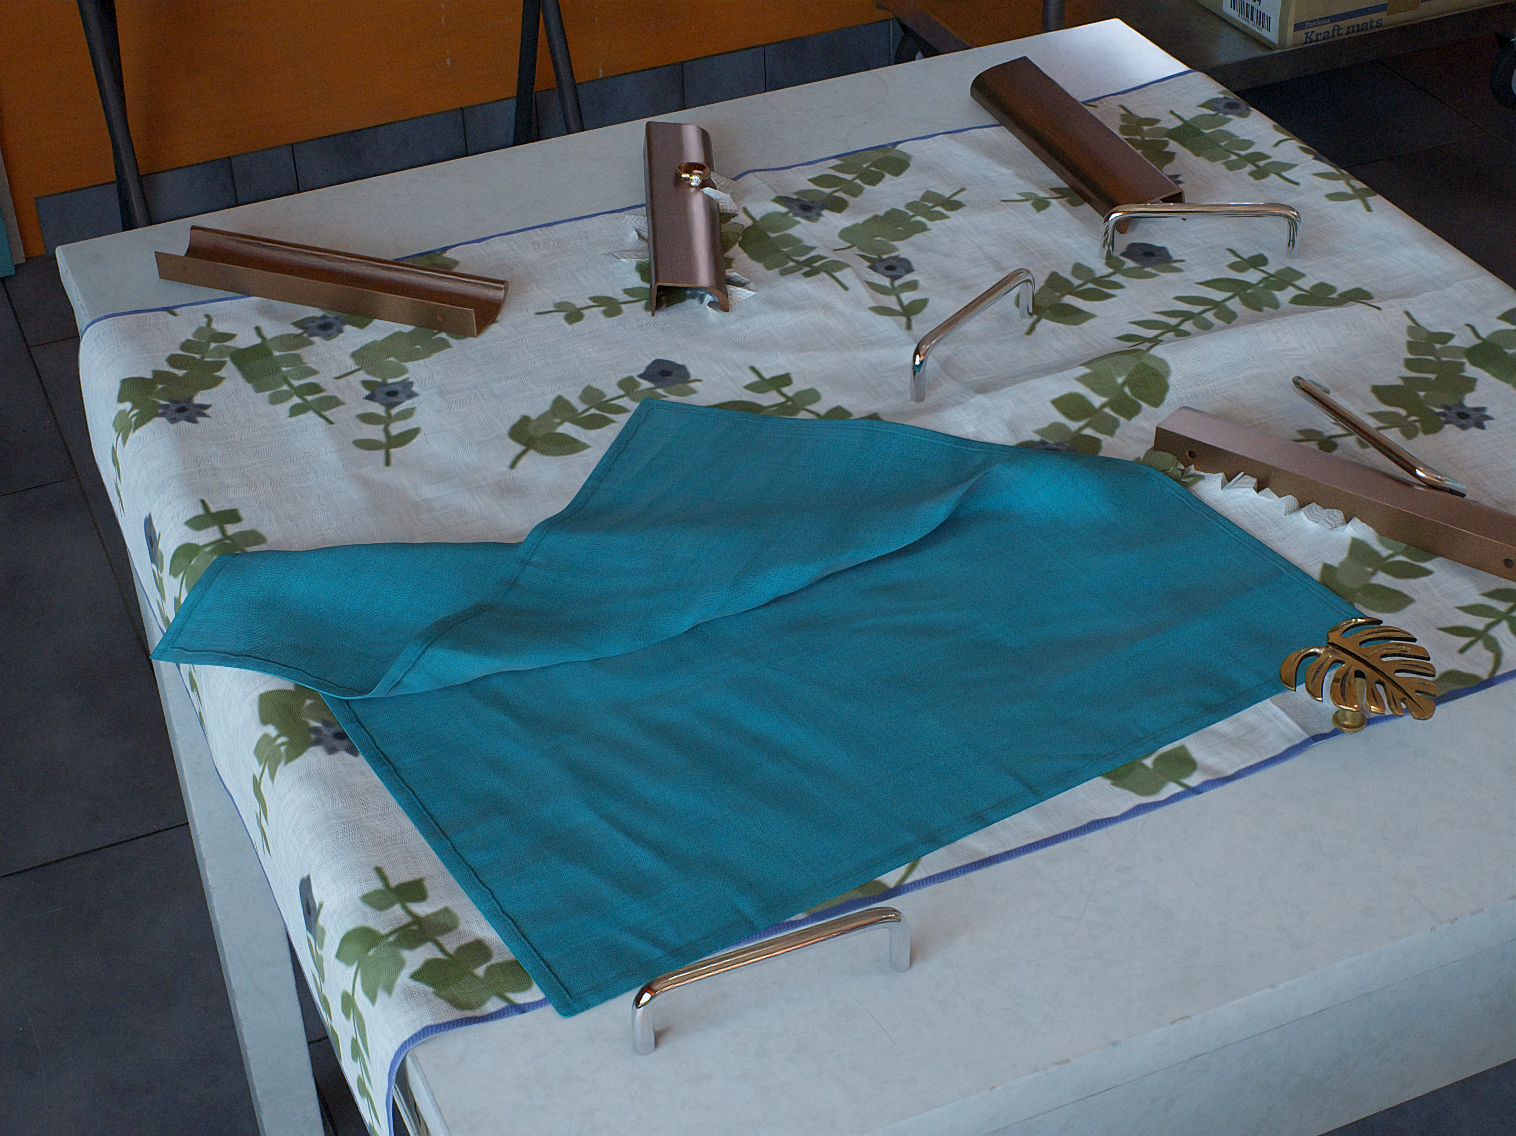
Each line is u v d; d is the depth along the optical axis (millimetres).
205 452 1235
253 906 1680
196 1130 1870
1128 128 1502
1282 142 1473
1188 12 3136
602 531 1150
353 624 1112
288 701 1066
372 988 933
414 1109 962
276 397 1279
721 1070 891
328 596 1123
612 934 947
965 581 1125
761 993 922
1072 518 1161
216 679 1112
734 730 1044
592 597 1120
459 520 1182
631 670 1080
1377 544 1140
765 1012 914
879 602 1115
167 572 1189
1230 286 1340
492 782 1022
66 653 2366
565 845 989
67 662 2354
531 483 1206
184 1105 1891
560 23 2813
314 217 1444
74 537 2526
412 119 3131
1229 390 1253
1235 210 1347
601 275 1373
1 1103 1898
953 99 1545
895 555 1144
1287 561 1130
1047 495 1166
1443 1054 995
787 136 1510
